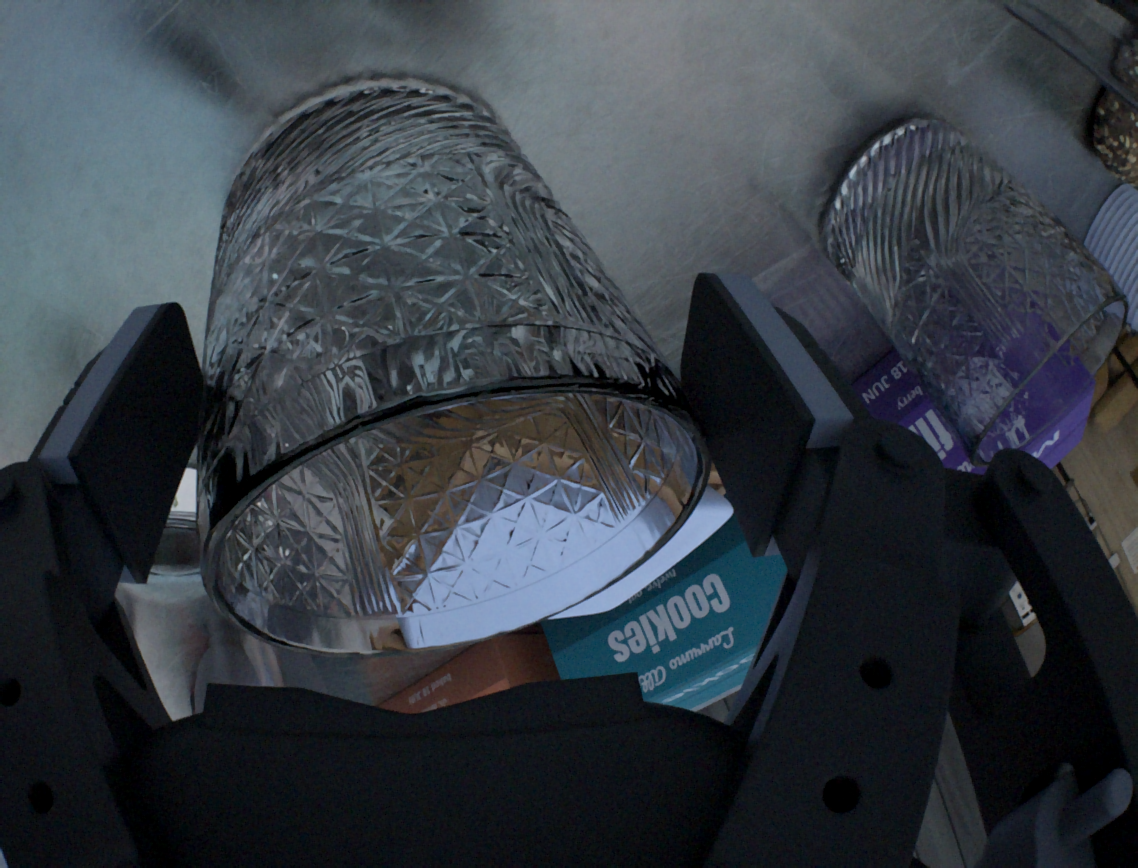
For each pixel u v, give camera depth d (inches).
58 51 3.18
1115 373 118.81
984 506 2.25
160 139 4.37
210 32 3.80
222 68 4.12
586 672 14.56
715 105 5.97
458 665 17.02
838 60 5.73
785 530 2.83
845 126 6.58
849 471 2.22
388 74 4.76
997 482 2.17
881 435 2.29
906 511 2.06
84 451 2.28
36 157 3.82
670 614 13.67
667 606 13.78
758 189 7.12
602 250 7.24
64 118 3.71
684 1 4.86
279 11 3.92
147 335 2.94
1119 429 128.74
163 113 4.19
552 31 4.87
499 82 5.16
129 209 4.75
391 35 4.47
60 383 5.85
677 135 6.19
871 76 5.99
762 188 7.12
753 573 12.74
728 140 6.40
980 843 50.16
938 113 6.65
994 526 2.17
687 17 5.02
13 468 2.07
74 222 4.54
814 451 2.60
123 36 3.43
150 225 4.99
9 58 2.90
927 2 5.09
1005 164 7.79
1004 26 5.39
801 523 2.67
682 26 5.10
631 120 5.89
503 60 4.99
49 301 5.02
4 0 2.40
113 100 3.85
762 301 3.29
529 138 5.76
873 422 2.45
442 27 4.55
